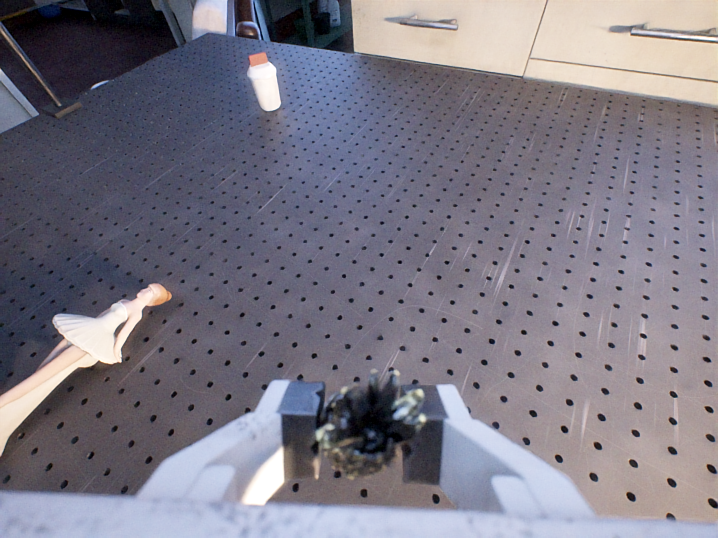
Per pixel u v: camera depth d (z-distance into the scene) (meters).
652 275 0.360
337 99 0.664
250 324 0.361
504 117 0.576
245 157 0.561
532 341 0.325
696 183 0.442
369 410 0.058
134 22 3.501
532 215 0.428
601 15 0.610
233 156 0.566
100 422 0.308
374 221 0.444
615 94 0.595
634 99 0.580
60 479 0.282
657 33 0.561
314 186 0.499
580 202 0.436
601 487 0.251
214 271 0.411
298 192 0.493
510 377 0.315
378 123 0.600
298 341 0.344
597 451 0.265
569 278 0.366
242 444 0.066
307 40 2.274
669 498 0.244
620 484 0.251
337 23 2.461
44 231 0.482
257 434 0.069
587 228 0.408
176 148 0.596
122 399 0.320
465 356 0.321
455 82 0.670
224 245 0.437
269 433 0.072
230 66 0.810
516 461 0.060
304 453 0.077
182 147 0.596
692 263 0.366
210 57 0.858
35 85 2.682
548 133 0.537
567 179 0.466
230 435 0.067
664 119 0.537
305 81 0.726
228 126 0.630
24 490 0.279
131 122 0.670
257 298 0.387
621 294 0.349
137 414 0.310
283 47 0.862
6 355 0.360
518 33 0.692
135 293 0.399
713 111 0.540
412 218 0.442
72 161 0.595
